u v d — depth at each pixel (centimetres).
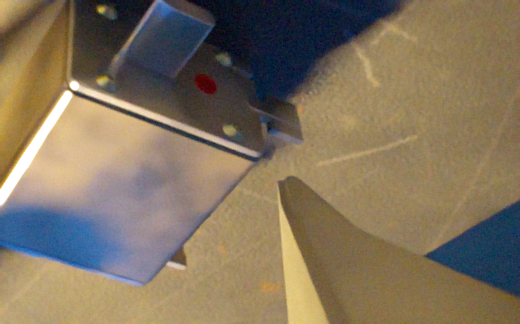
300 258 9.2
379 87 22.3
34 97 18.7
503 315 6.9
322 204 10.7
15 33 19.7
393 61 21.7
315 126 23.0
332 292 7.8
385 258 8.6
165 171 19.2
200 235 25.5
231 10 20.1
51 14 19.5
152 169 19.1
